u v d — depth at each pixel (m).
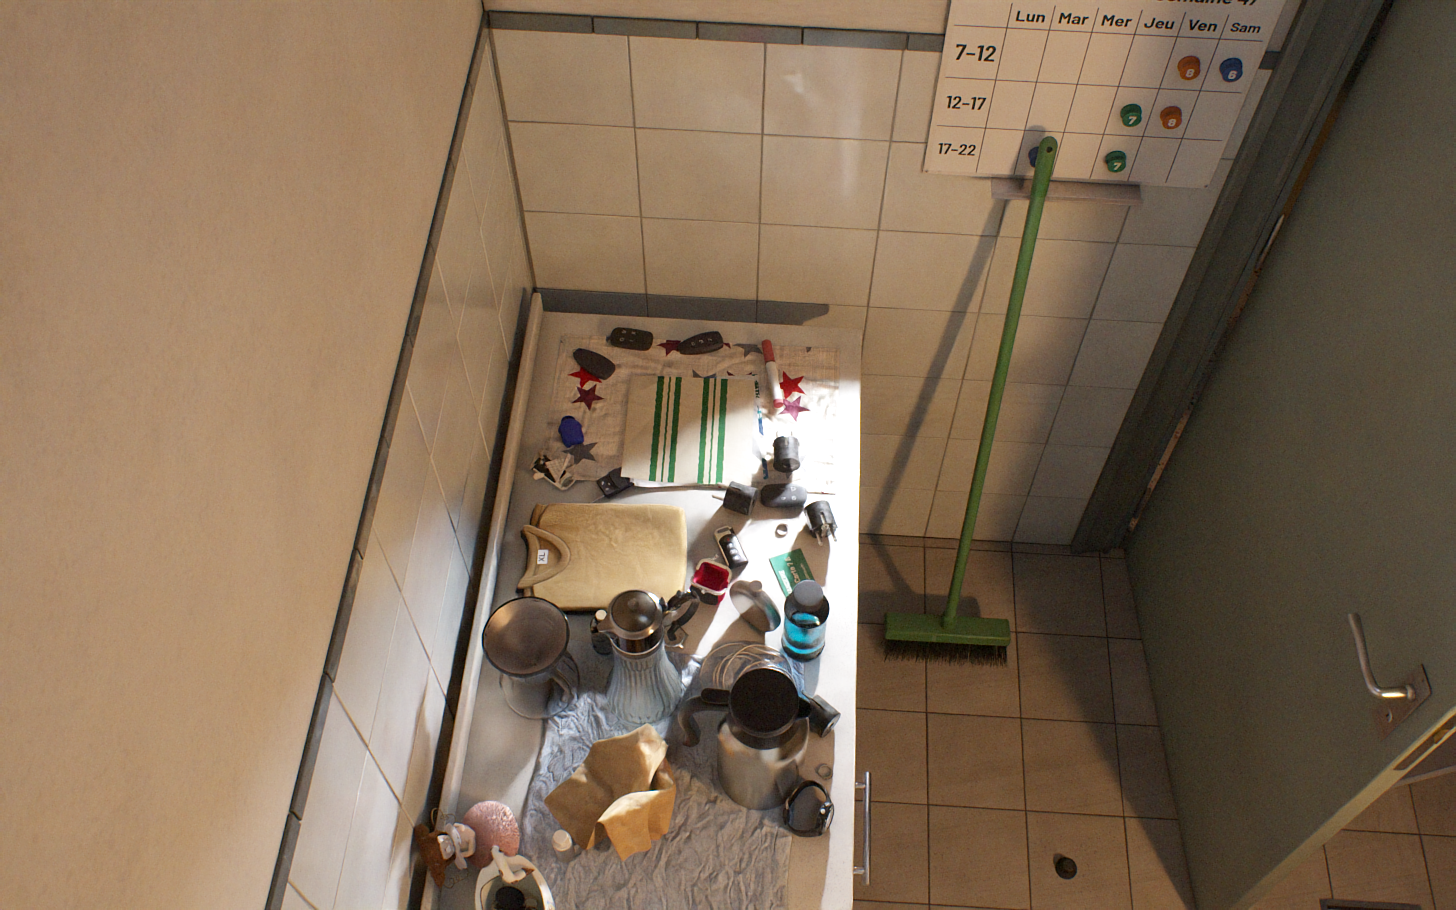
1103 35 1.963
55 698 0.894
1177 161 2.157
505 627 1.931
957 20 1.955
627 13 1.990
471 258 2.002
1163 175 2.183
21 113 0.816
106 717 0.965
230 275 1.138
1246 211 2.234
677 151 2.210
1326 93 2.018
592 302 2.540
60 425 0.881
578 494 2.237
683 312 2.550
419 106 1.685
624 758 1.958
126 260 0.957
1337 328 2.076
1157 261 2.363
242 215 1.156
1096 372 2.632
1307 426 2.185
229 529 1.166
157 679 1.043
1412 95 1.845
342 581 1.485
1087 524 3.058
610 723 2.024
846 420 2.326
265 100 1.193
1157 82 2.028
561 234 2.390
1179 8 1.917
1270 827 2.357
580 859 1.915
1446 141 1.763
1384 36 1.918
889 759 2.895
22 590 0.847
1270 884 2.429
